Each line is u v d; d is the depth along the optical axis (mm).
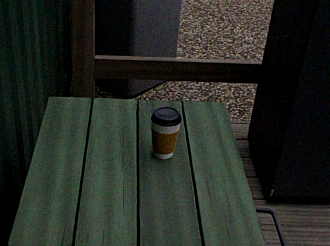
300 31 1629
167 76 2261
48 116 1339
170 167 1176
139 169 1167
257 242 989
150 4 2394
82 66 2209
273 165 1875
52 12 2033
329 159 1822
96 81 2698
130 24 2377
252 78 2264
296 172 1857
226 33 3366
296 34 1667
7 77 1311
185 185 1124
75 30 2115
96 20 2505
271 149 1907
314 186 1894
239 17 3616
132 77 2265
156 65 2231
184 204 1072
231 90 2722
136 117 1356
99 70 2247
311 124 1738
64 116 1342
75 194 1086
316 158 1820
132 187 1112
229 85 2767
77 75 2234
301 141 1779
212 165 1188
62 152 1209
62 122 1317
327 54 1591
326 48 1579
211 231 1009
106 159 1193
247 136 2283
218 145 1256
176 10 2560
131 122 1329
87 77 2239
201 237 1018
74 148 1224
